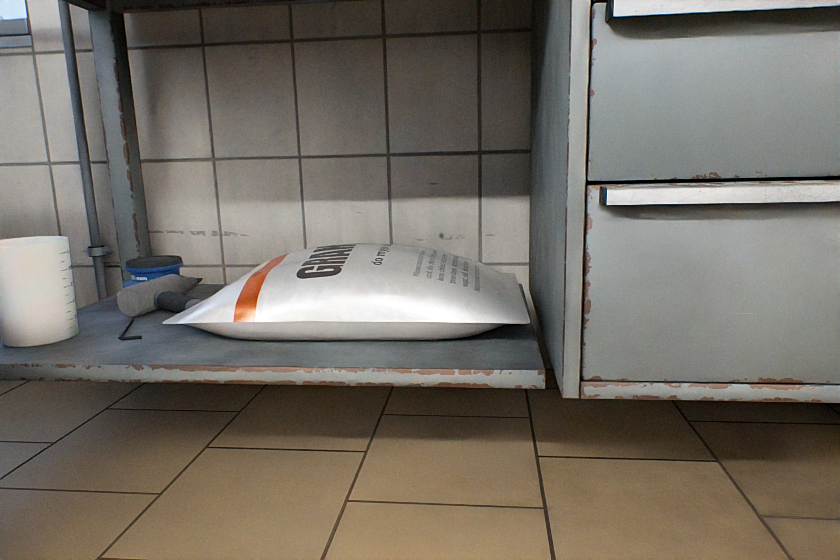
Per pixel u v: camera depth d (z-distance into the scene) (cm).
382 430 108.3
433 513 82.8
